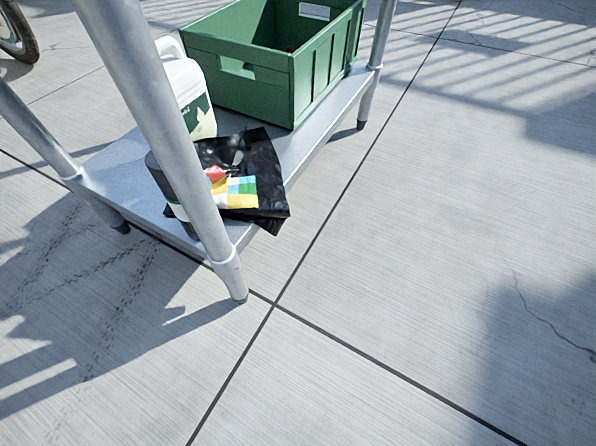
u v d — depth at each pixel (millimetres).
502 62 1300
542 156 916
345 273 679
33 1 1921
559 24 1550
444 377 545
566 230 743
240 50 560
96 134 1023
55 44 1496
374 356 569
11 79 1276
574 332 591
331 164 908
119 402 529
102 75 1285
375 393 531
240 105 673
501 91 1152
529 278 664
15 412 522
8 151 973
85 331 607
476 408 515
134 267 698
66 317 626
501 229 748
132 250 727
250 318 619
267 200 496
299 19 820
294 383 543
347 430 499
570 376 543
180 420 511
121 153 619
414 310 623
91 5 166
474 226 755
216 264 446
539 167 885
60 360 574
